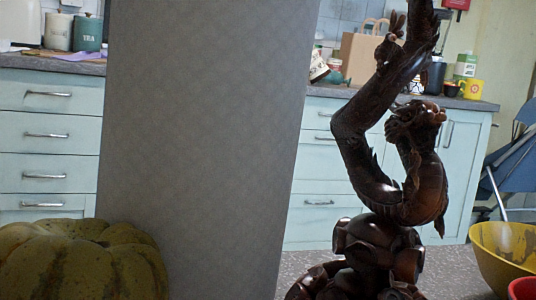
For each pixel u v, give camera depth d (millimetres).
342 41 2573
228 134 282
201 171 283
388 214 345
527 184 2883
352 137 338
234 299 308
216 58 272
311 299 367
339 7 2782
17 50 1847
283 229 337
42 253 220
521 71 3318
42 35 2262
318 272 385
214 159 283
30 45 2029
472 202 2690
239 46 273
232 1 267
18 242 231
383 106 317
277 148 303
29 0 1996
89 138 1877
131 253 241
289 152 316
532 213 3337
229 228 295
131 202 294
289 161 319
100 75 1819
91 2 2308
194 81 273
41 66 1740
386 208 345
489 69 3212
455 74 2761
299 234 2334
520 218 3408
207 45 270
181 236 290
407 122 338
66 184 1883
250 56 276
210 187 286
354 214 2427
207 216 289
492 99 3278
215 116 278
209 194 287
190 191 285
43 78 1775
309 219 2336
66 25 2116
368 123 318
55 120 1820
